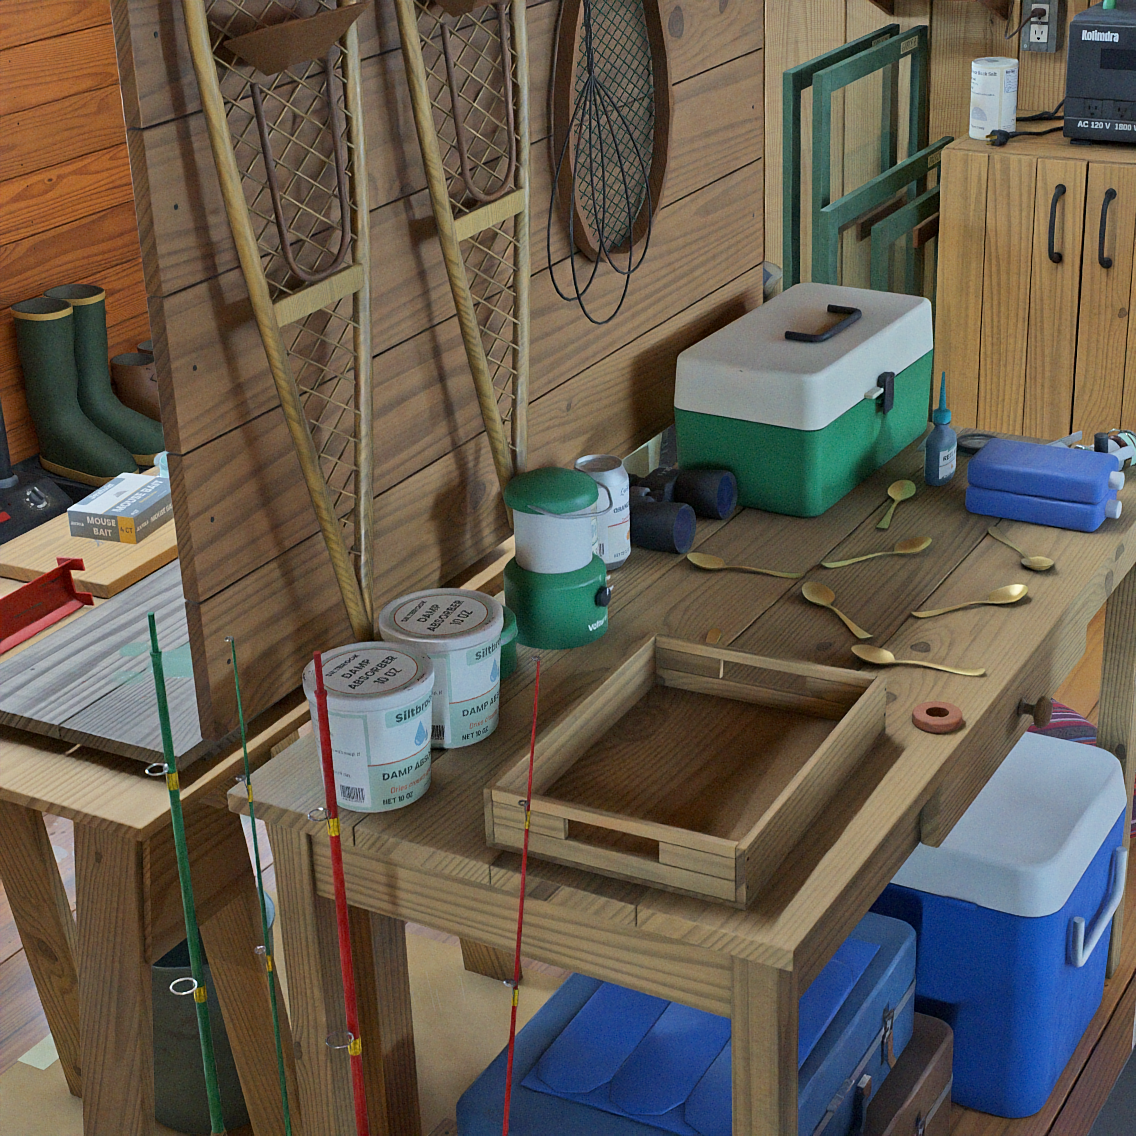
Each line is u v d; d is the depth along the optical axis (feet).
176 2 5.670
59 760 6.912
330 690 6.181
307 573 6.664
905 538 8.033
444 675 6.515
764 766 6.435
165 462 8.970
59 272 15.818
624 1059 7.413
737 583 7.715
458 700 6.566
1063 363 12.992
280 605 6.566
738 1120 6.014
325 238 6.441
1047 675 7.464
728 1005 5.896
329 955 6.711
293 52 5.813
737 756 6.498
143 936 7.166
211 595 6.253
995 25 13.710
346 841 6.275
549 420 7.864
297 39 5.760
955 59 13.928
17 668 7.290
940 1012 8.609
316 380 6.527
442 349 7.130
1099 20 12.512
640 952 5.988
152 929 7.149
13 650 7.687
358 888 6.475
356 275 6.363
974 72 12.936
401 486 7.054
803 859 5.981
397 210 6.753
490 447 7.251
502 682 7.060
